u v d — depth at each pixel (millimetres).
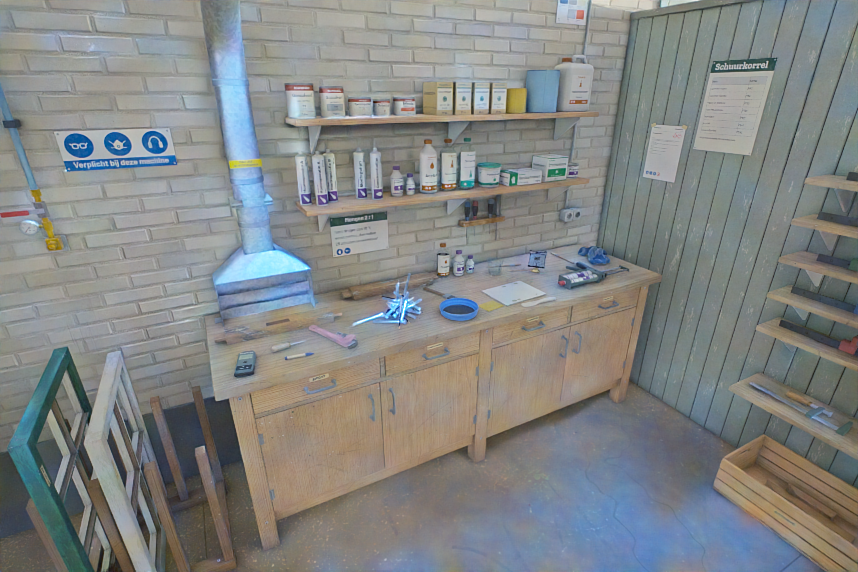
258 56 1789
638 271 2556
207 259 1973
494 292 2273
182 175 1815
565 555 1918
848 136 1823
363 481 2091
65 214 1683
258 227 1873
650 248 2738
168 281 1934
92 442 1361
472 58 2211
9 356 1761
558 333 2331
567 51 2451
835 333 1985
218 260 1999
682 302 2616
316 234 2165
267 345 1809
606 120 2760
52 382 1538
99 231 1754
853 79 1775
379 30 1967
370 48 1976
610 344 2584
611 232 2979
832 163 1883
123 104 1647
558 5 2321
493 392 2259
